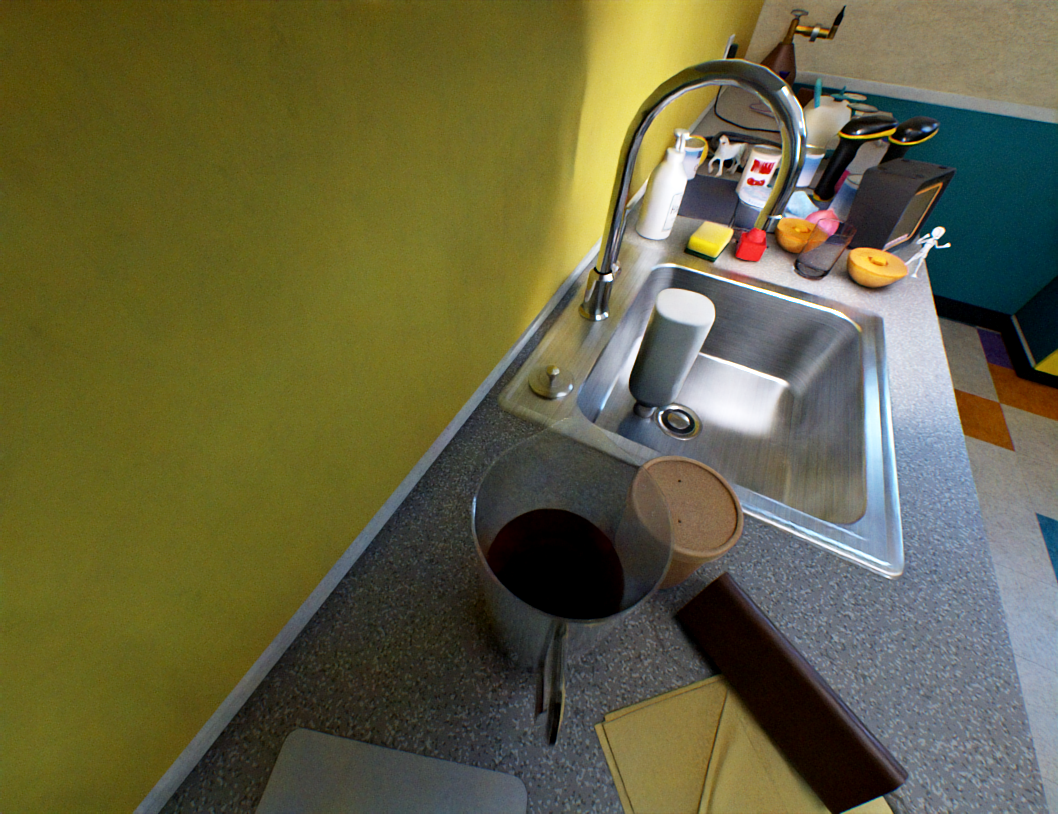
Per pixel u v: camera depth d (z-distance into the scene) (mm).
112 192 169
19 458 174
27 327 161
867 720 377
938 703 388
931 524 506
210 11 175
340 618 413
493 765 347
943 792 348
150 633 263
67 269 165
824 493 615
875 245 878
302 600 400
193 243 202
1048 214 1924
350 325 318
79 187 160
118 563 228
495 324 562
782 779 344
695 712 373
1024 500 1600
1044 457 1738
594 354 673
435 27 283
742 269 861
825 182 1050
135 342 195
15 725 212
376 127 271
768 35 1969
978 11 1661
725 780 342
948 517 513
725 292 844
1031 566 1432
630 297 778
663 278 878
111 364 190
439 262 391
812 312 793
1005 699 392
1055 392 1992
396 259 336
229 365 242
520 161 456
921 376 674
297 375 290
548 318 732
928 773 355
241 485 282
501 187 440
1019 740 372
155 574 250
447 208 371
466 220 405
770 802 336
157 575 252
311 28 213
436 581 440
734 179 1162
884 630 427
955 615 439
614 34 552
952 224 2095
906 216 860
